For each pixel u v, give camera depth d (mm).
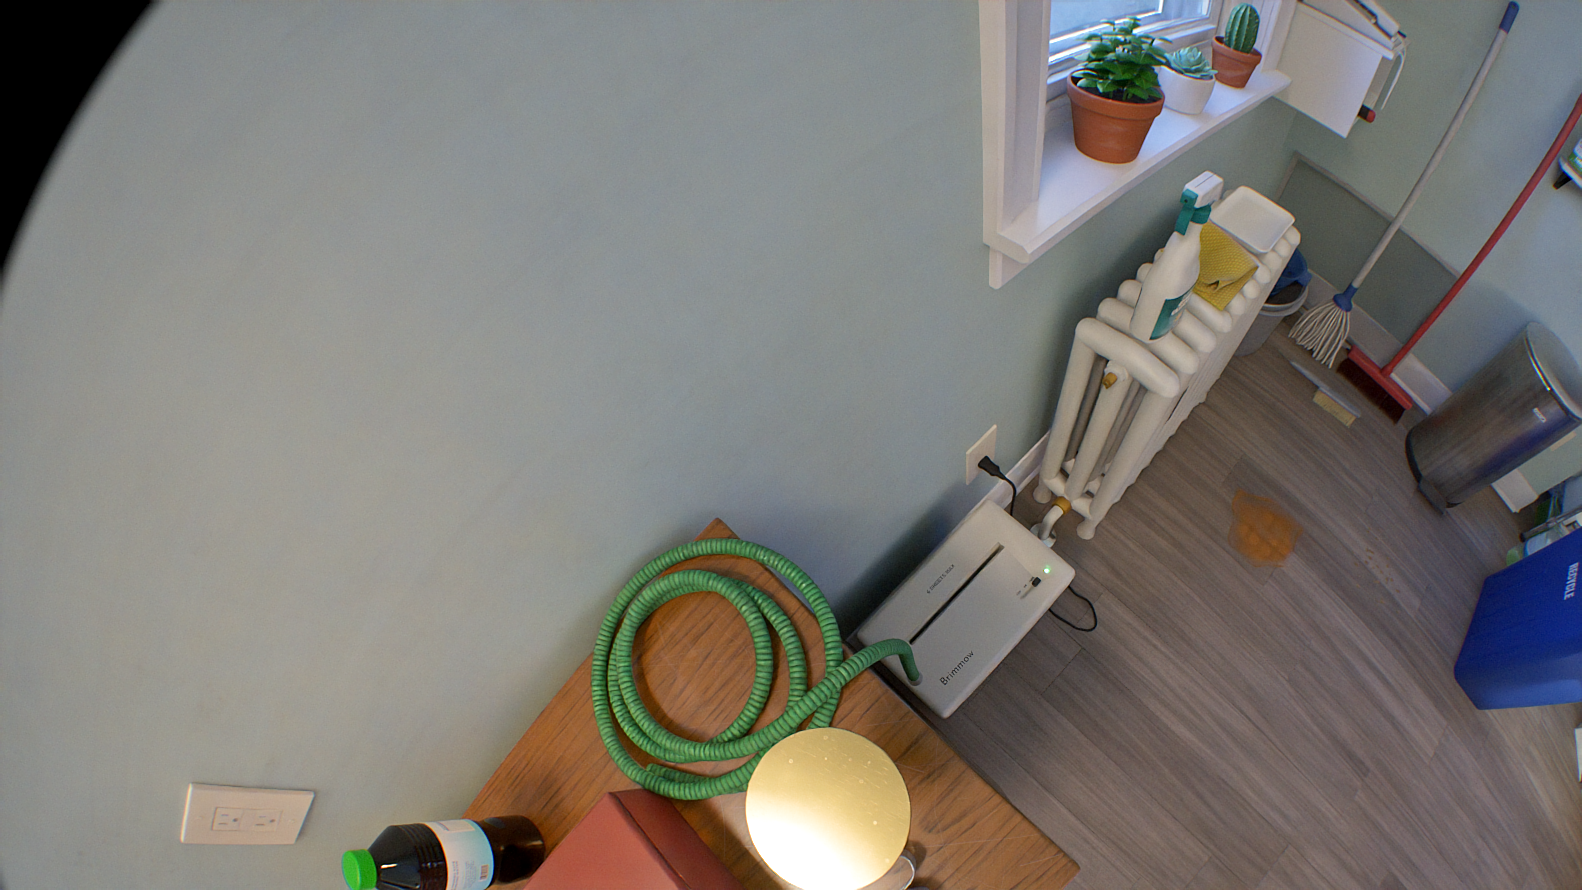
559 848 337
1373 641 1117
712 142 240
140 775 105
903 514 907
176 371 81
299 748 243
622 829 336
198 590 134
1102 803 1127
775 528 625
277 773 228
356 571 235
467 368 229
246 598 168
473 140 144
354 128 95
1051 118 512
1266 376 1348
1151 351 731
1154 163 505
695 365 367
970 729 1208
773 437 503
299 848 269
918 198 395
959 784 393
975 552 909
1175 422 1080
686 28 170
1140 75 378
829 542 765
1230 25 455
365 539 230
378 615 266
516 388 264
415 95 106
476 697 396
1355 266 1119
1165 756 1134
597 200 219
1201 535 1255
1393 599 1134
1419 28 394
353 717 282
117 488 68
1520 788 901
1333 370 1329
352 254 135
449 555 295
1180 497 1287
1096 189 489
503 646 391
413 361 198
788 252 350
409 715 336
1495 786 929
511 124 152
